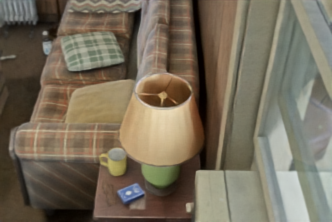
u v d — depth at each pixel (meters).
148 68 2.274
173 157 1.741
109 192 2.021
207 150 2.241
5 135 3.088
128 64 3.198
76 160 2.243
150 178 1.935
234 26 1.496
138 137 1.730
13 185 2.781
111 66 2.935
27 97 3.378
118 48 2.949
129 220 1.963
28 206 2.672
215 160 1.926
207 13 2.351
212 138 2.044
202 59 2.579
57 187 2.399
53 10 4.089
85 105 2.491
